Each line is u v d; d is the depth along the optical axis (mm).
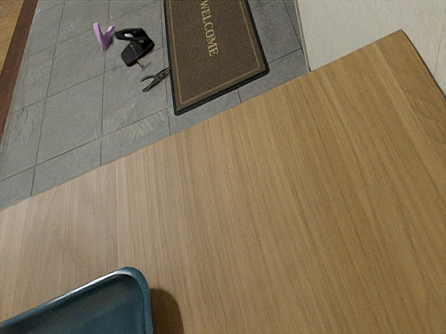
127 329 203
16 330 190
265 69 1434
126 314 208
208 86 1386
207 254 240
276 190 272
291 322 214
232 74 1421
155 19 1637
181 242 245
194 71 1437
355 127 304
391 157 286
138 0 1725
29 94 1372
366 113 312
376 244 245
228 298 222
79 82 1412
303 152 291
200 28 1582
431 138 295
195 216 258
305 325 213
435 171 277
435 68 329
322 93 326
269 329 211
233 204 265
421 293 223
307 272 234
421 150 289
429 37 323
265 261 239
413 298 221
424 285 226
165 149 293
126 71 1448
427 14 314
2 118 1290
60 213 254
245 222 256
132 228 250
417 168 279
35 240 239
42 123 1282
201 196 268
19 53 1518
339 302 221
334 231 252
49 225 247
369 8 463
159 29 1595
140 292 212
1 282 219
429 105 314
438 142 292
